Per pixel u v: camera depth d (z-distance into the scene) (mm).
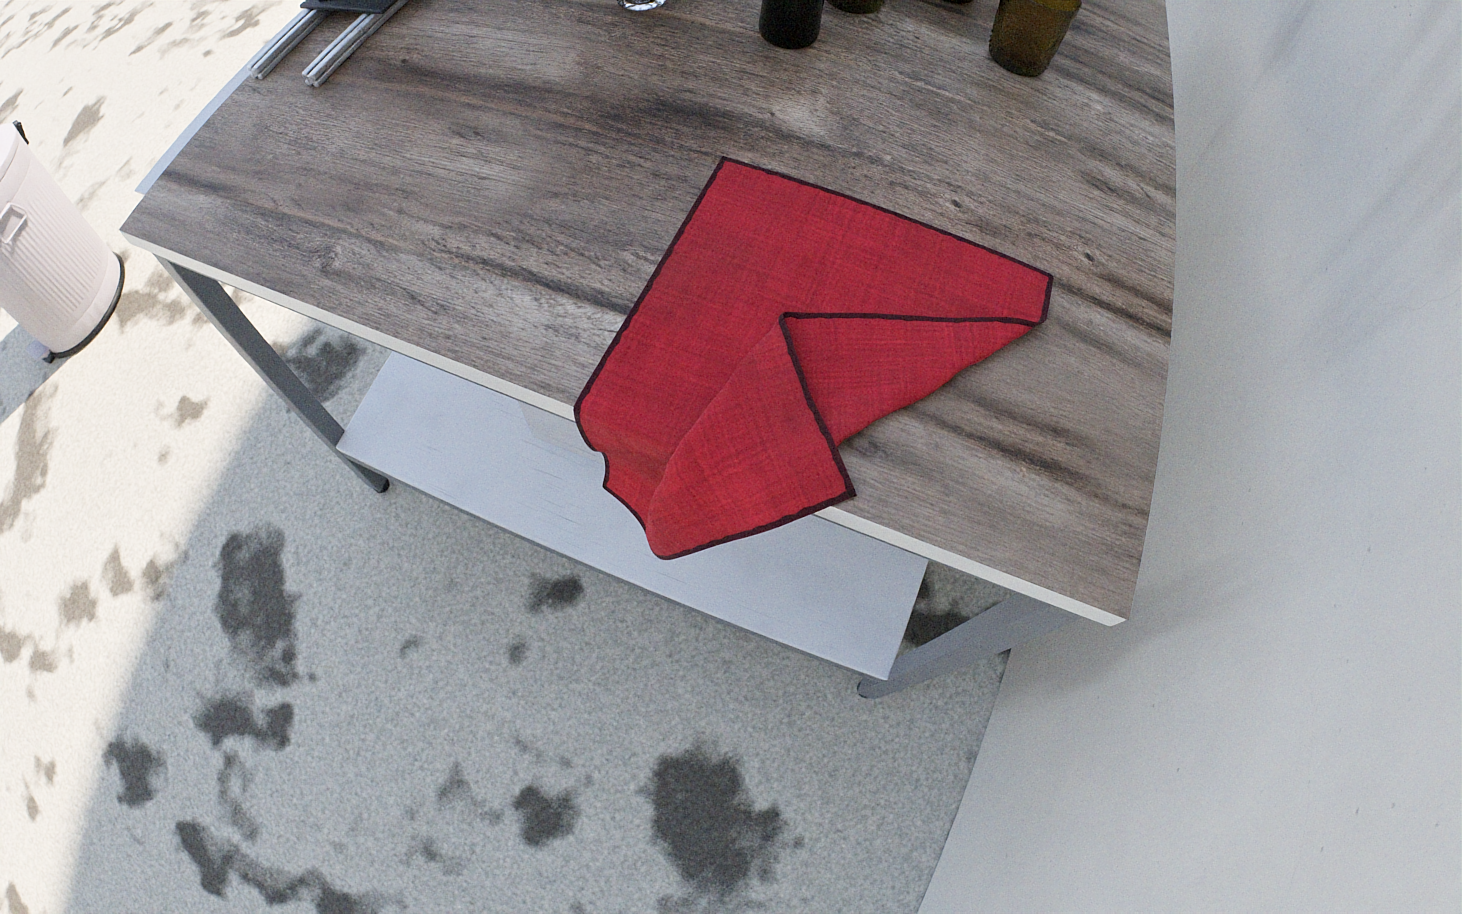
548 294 550
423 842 1085
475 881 1068
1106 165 642
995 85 673
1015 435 527
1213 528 727
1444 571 346
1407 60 450
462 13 683
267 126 617
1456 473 357
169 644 1161
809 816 1144
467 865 1078
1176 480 861
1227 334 824
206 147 608
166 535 1239
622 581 1074
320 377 1383
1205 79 1069
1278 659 523
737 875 1102
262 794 1082
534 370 526
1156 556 847
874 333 548
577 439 1048
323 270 552
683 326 543
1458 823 245
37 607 1146
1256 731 512
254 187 586
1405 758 321
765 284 560
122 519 1242
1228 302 840
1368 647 408
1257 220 794
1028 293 573
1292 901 362
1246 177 848
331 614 1216
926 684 1233
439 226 571
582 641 1232
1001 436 526
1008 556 494
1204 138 1037
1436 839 258
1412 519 399
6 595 1143
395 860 1068
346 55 650
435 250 562
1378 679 383
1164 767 633
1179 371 950
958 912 935
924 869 1114
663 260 564
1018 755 1018
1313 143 660
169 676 1138
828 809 1150
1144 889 557
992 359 549
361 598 1231
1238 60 922
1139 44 740
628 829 1122
